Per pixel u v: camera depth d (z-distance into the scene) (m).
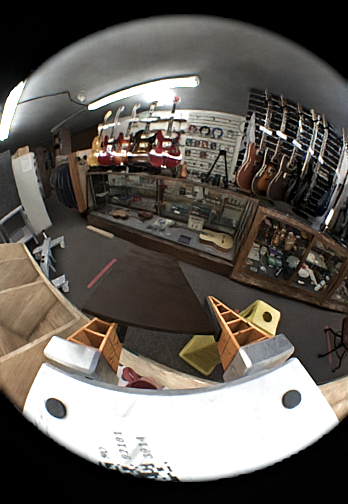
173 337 1.017
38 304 0.300
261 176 0.949
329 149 0.653
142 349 0.896
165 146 1.177
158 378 0.246
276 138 0.915
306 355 0.789
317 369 0.608
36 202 1.459
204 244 1.617
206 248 1.548
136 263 0.135
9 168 0.550
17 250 0.408
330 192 0.735
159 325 0.060
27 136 0.846
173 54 0.295
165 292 0.097
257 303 0.378
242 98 0.951
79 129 2.374
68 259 1.458
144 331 1.021
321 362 0.654
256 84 0.543
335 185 0.726
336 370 0.463
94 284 1.279
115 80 0.573
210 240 1.566
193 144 2.308
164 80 0.717
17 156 0.728
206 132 2.067
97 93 0.743
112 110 1.582
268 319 0.399
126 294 0.075
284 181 0.925
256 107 0.779
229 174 2.474
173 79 0.697
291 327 1.085
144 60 0.339
